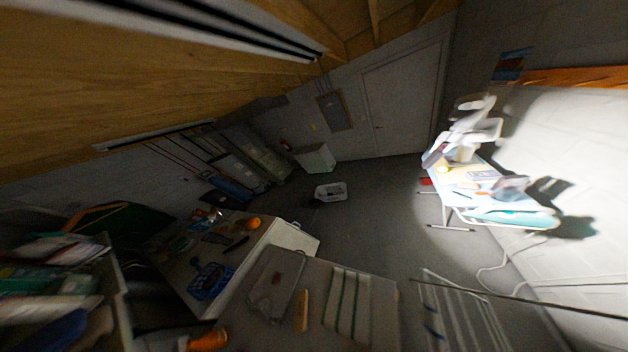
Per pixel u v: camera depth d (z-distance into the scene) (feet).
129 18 0.919
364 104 6.963
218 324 2.111
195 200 8.172
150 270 4.153
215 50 2.251
